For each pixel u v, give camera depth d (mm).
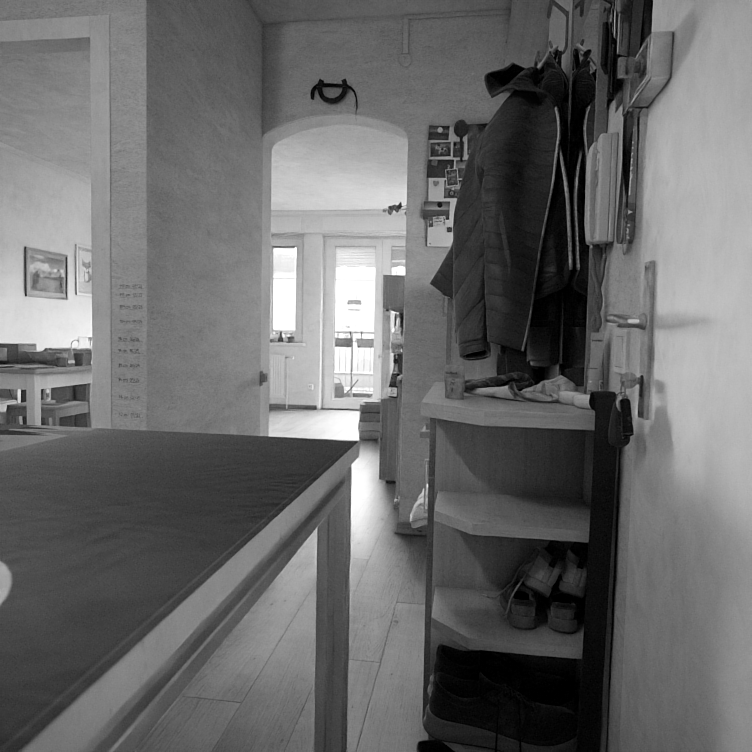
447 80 3051
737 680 596
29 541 508
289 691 1773
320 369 8265
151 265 2130
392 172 6032
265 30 3168
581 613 1324
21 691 299
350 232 8038
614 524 1154
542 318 1697
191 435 1034
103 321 2129
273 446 950
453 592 1418
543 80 1770
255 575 590
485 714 1225
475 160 1750
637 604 938
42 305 5917
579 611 1333
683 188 788
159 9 2134
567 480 1395
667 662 796
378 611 2296
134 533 533
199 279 2513
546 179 1679
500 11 2982
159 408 2215
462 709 1235
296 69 3156
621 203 1124
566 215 1635
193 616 416
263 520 577
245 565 510
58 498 637
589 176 1284
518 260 1626
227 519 578
